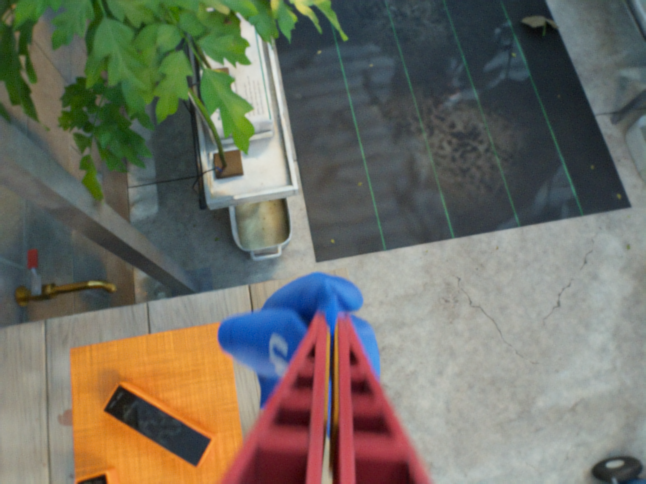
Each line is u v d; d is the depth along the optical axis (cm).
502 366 144.8
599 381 143.8
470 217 159.1
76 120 69.5
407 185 162.3
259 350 20.6
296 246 155.3
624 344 147.4
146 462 57.9
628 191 163.6
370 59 177.8
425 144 167.2
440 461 136.2
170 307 63.9
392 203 160.2
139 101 49.6
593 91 176.0
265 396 39.0
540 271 154.2
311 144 166.4
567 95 174.8
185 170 162.8
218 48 52.5
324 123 169.0
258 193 124.6
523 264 154.8
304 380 12.3
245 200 126.2
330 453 11.0
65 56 125.9
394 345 146.2
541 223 159.0
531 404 141.5
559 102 173.8
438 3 186.8
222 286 150.8
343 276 65.7
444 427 139.1
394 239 156.3
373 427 11.1
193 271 151.5
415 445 137.5
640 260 155.9
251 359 22.4
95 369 61.1
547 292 152.1
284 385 11.4
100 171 138.6
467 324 148.5
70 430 58.9
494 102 173.1
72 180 69.7
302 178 162.4
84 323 63.1
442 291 151.6
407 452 9.6
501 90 174.8
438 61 178.2
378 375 28.5
